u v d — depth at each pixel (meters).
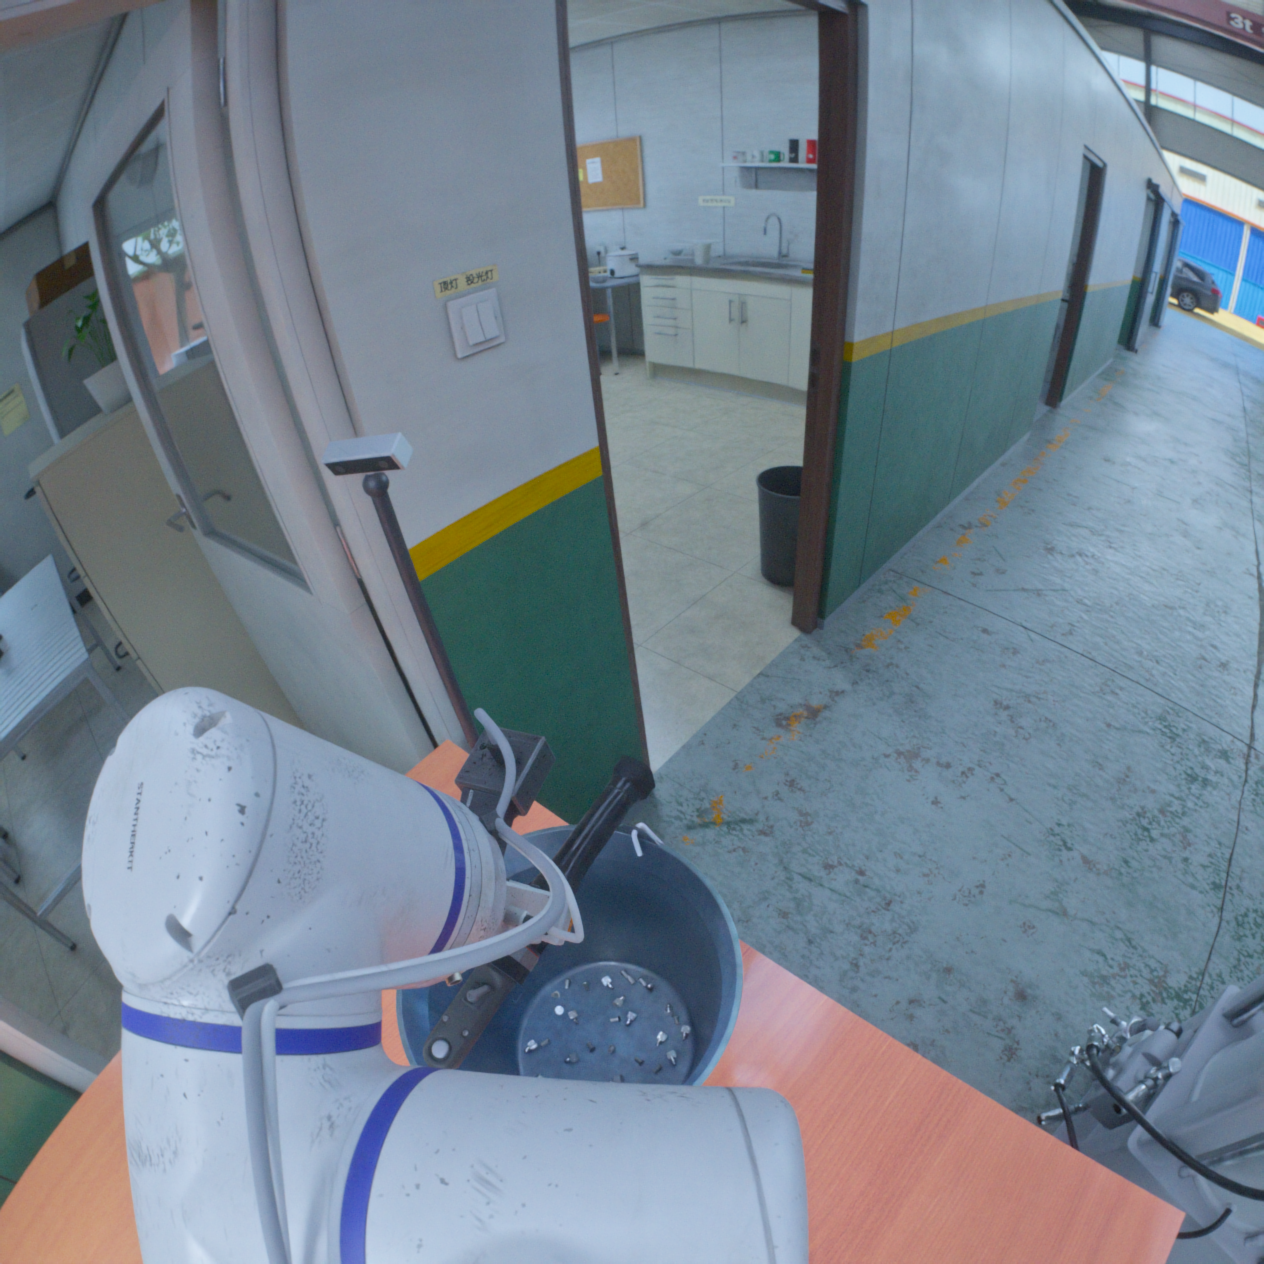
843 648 2.317
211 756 0.156
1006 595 2.536
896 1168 0.665
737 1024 0.776
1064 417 4.038
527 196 0.658
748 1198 0.150
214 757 0.156
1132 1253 0.574
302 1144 0.155
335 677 1.264
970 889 1.717
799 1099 0.719
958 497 3.002
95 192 0.431
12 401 1.824
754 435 3.547
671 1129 0.168
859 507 2.097
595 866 0.693
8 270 1.132
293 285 0.530
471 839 0.283
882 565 2.562
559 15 0.444
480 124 0.523
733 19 2.086
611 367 4.579
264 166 0.382
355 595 0.959
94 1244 0.540
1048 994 1.525
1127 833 1.809
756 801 1.911
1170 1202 0.814
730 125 2.865
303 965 0.180
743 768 1.986
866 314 1.493
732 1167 0.157
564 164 0.657
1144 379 5.217
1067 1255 0.585
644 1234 0.144
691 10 1.940
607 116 3.126
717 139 2.993
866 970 1.590
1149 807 1.865
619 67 2.709
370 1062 0.195
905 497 2.403
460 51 0.404
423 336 0.693
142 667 1.450
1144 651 2.336
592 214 3.925
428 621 0.683
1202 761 1.980
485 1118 0.169
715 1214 0.147
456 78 0.440
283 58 0.255
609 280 3.958
